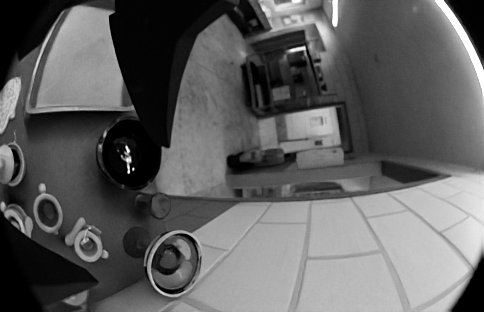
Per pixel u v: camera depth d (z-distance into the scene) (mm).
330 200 660
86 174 177
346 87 2854
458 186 216
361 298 138
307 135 5090
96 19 131
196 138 1771
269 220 574
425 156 883
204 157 1873
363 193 609
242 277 275
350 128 2910
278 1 5164
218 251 390
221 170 2181
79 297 56
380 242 261
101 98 202
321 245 342
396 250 203
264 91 3660
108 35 179
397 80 1155
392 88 1340
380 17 852
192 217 685
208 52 2095
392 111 1506
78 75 143
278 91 3068
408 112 1109
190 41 52
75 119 156
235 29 3233
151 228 289
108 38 182
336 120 4701
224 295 222
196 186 1685
